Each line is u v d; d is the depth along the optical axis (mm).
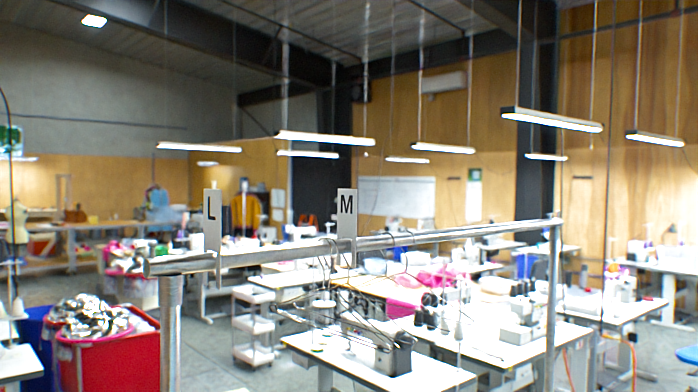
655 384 4511
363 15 9942
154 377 3501
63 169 13871
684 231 7219
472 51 9789
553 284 1800
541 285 4833
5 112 12942
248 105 16813
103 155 14544
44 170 13571
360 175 12648
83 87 14113
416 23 10034
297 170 11942
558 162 8650
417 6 9239
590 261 8260
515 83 9258
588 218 8272
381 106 12015
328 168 12565
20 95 13139
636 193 7702
